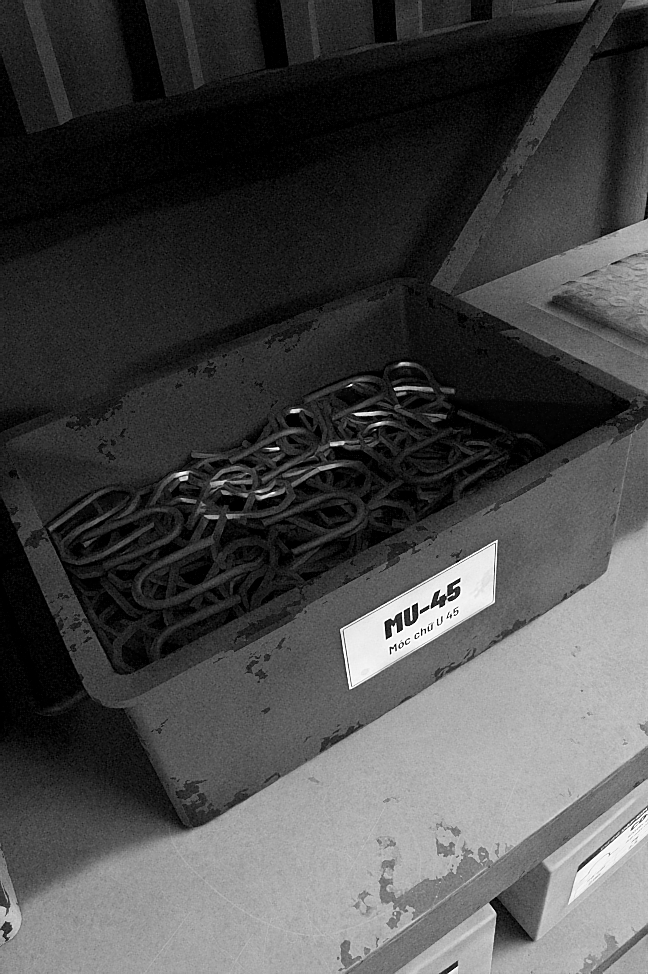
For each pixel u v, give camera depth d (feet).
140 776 1.236
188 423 1.541
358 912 1.031
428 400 1.667
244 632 0.939
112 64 2.034
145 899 1.078
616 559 1.478
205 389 1.522
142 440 1.504
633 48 2.501
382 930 1.008
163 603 1.209
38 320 1.918
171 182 1.919
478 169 2.414
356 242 2.312
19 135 1.988
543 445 1.435
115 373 2.109
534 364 1.385
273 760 1.158
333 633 1.072
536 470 1.111
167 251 2.008
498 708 1.255
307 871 1.084
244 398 1.584
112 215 1.883
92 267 1.923
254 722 1.081
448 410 1.611
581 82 2.453
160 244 1.988
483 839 1.088
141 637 1.274
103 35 1.985
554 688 1.271
